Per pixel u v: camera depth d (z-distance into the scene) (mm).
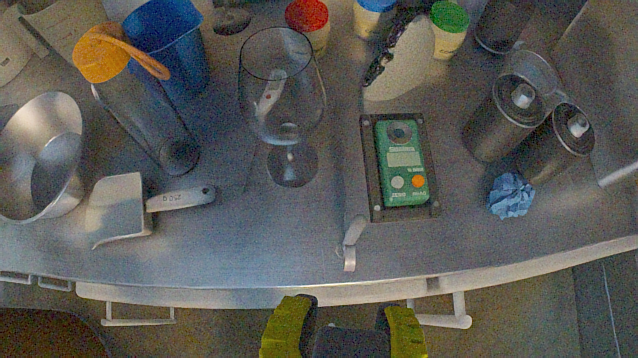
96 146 490
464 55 552
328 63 541
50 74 555
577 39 467
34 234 433
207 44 561
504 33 489
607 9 383
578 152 352
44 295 1211
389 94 501
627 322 892
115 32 255
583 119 352
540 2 628
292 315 174
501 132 395
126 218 445
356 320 1219
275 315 172
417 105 512
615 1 366
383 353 94
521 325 1179
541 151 401
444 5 491
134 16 426
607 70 408
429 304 1235
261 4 596
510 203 414
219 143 489
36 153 476
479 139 438
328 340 100
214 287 415
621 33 367
